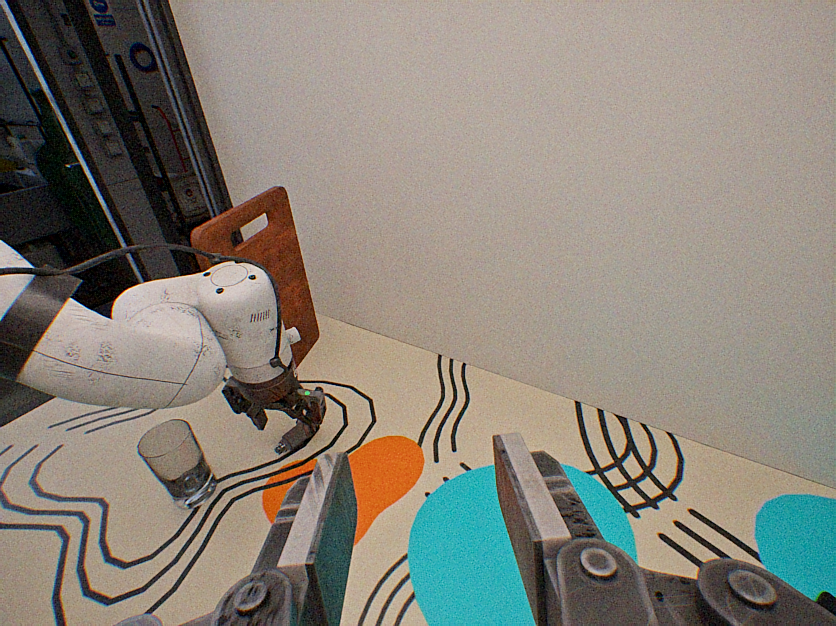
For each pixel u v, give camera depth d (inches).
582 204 20.07
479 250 24.67
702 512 19.72
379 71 22.41
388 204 26.74
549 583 2.67
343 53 23.06
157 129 166.79
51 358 10.86
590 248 20.94
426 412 26.41
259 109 28.82
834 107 13.96
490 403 26.70
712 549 18.29
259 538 20.09
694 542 18.59
